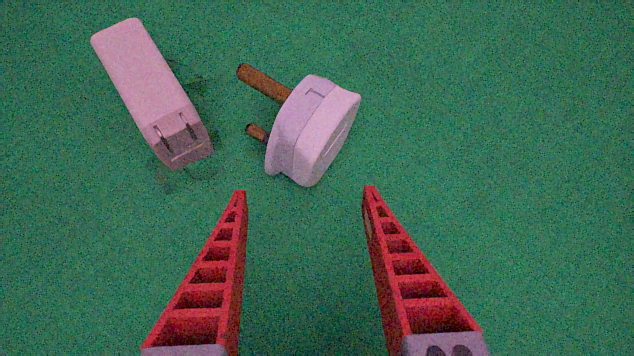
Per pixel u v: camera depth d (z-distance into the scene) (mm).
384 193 227
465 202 228
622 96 256
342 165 231
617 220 229
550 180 235
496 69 258
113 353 194
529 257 220
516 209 228
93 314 199
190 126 190
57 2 257
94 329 197
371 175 230
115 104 236
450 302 114
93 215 215
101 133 230
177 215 215
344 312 206
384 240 134
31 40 247
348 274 212
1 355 191
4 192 216
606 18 276
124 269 207
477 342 104
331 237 218
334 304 207
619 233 227
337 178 229
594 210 231
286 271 211
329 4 267
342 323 204
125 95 188
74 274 205
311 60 253
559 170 237
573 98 254
